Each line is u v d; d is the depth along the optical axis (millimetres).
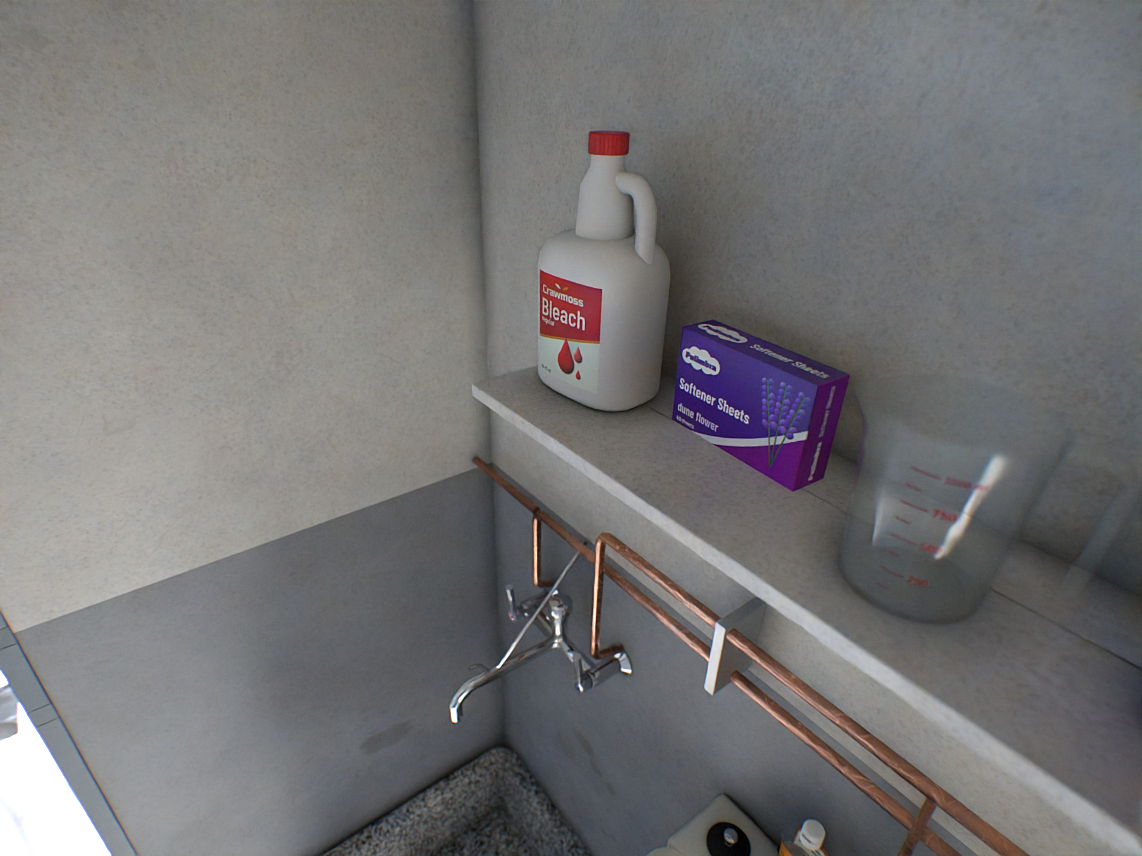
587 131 824
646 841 1259
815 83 574
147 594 1003
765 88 613
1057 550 526
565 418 725
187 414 931
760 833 939
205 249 860
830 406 573
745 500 590
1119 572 495
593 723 1297
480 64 966
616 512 1017
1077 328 472
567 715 1387
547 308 734
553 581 1254
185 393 918
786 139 611
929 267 542
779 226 644
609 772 1303
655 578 861
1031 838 616
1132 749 376
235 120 822
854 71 545
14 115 700
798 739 834
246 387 966
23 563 882
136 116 762
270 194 880
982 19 465
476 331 1172
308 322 982
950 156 506
